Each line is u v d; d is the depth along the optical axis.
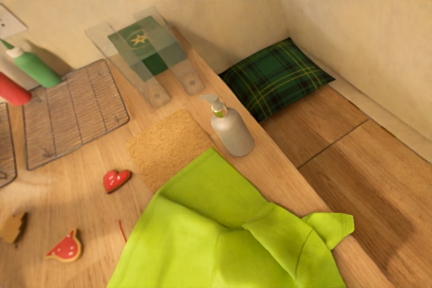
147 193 0.666
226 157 0.679
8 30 0.877
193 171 0.671
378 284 0.480
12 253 0.646
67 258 0.604
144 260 0.573
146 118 0.812
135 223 0.628
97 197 0.687
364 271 0.493
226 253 0.515
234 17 1.196
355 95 1.103
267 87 1.075
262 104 1.059
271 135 1.068
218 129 0.594
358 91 1.112
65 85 0.929
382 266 0.757
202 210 0.609
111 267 0.584
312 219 0.550
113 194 0.683
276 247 0.510
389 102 1.003
